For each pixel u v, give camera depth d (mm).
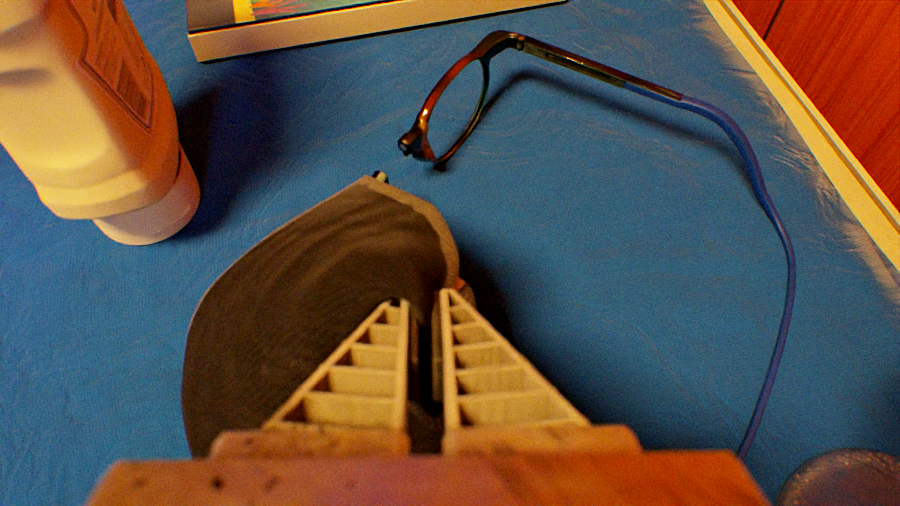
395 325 151
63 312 260
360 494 78
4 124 198
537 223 280
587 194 287
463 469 82
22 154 209
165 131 246
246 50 324
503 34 283
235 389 188
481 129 305
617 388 243
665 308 259
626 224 279
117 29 217
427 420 163
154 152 236
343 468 82
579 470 82
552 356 250
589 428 103
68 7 184
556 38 334
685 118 307
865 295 261
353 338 137
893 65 340
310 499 77
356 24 326
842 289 263
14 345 253
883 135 357
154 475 81
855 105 369
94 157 213
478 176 292
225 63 327
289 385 176
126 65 221
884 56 344
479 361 134
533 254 272
